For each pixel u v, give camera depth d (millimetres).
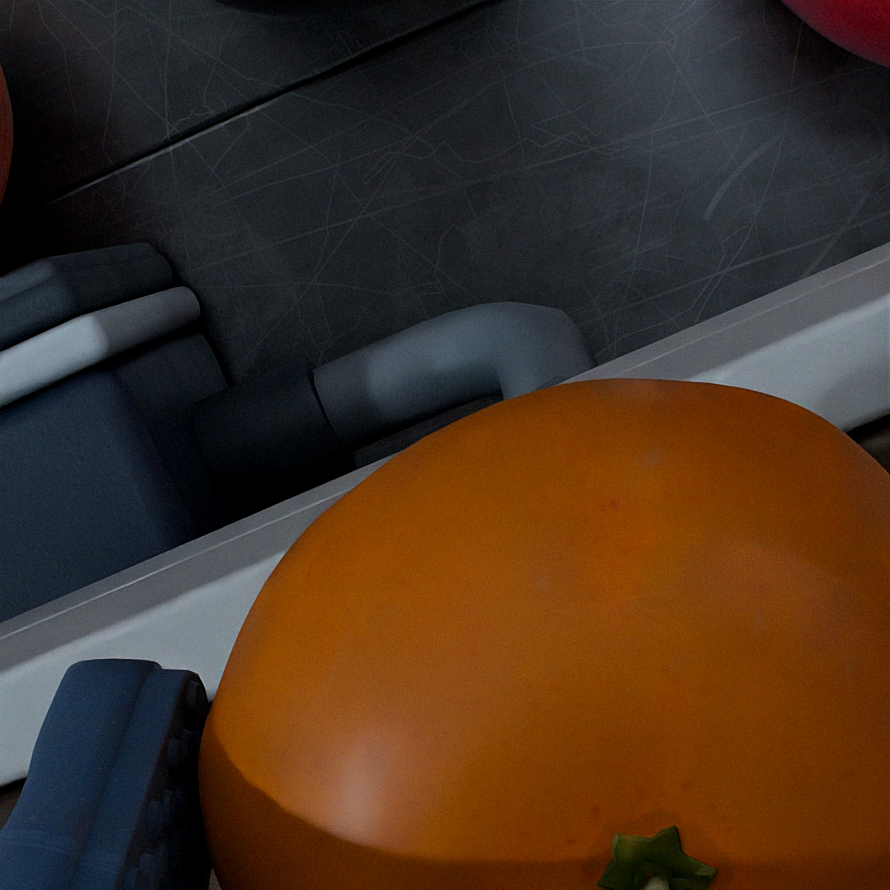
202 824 178
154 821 158
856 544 155
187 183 403
